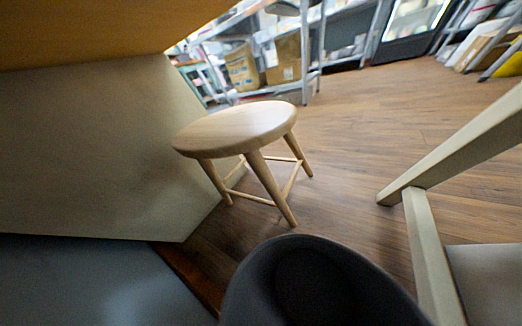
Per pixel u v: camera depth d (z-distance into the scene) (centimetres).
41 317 15.9
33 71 19.1
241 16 91.7
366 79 161.3
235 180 68.0
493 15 134.0
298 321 28.7
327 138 81.7
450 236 33.8
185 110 38.2
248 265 21.5
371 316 22.5
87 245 31.1
